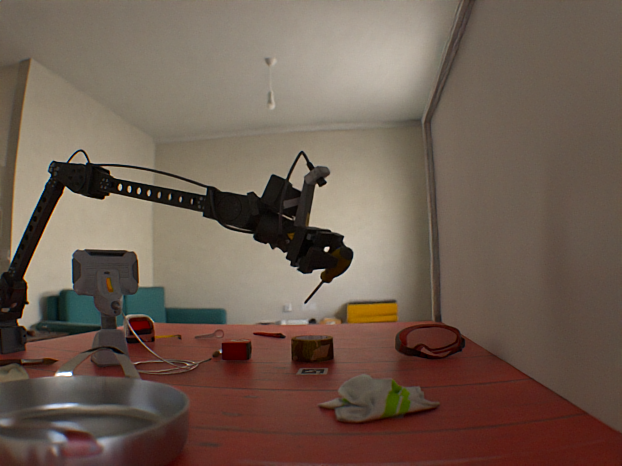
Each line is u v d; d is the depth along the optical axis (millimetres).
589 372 497
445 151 1535
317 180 791
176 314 4826
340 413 589
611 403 430
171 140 5180
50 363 879
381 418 573
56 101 3270
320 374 884
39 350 1046
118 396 578
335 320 4547
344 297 4841
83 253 953
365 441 495
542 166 663
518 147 774
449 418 555
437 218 1795
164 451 397
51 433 461
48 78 3135
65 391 556
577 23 477
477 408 585
